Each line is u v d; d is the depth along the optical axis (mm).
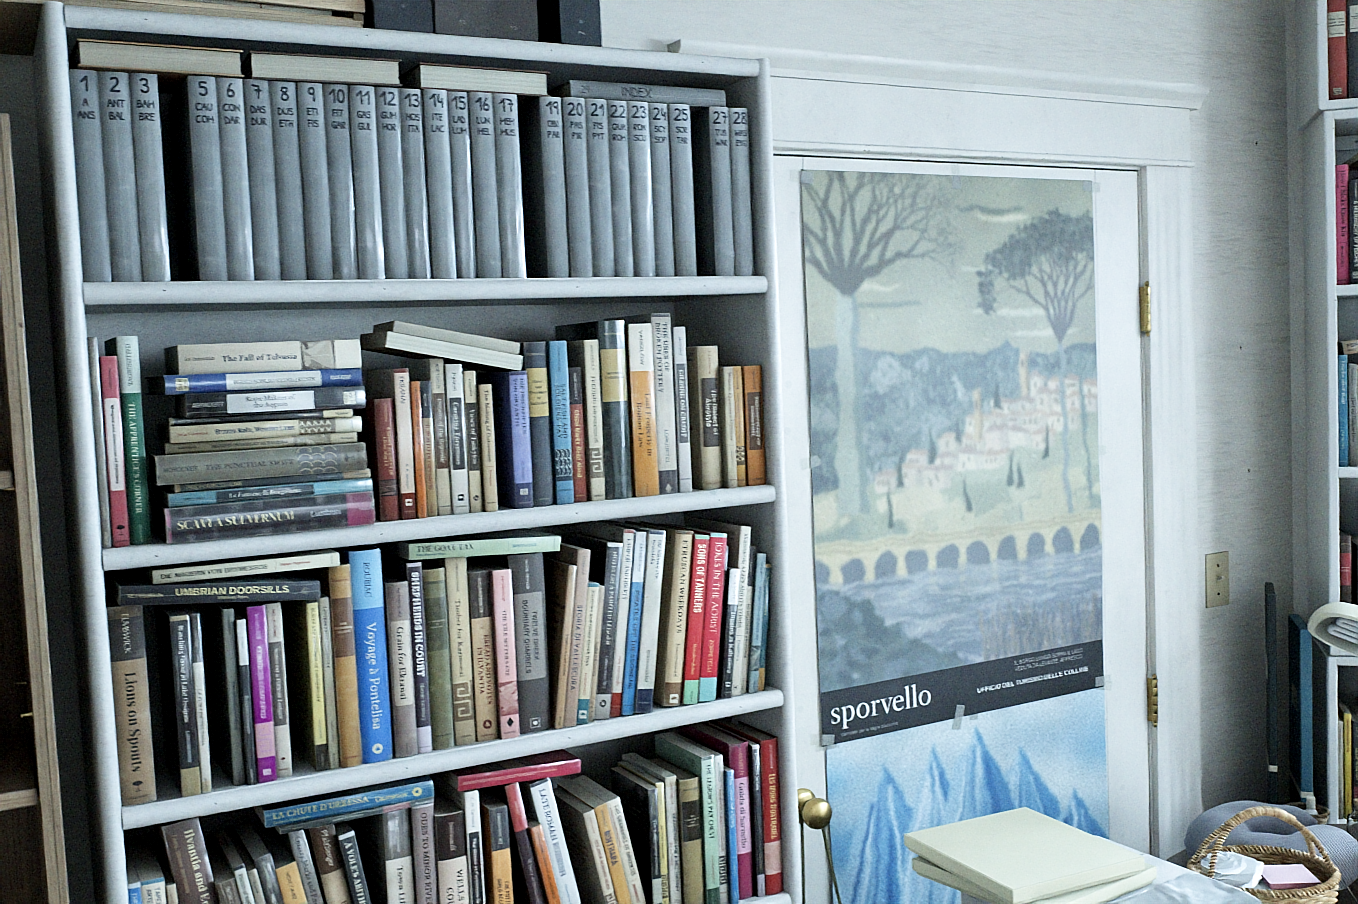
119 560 1464
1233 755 2810
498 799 1743
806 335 2254
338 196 1579
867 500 2321
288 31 1529
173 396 1746
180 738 1511
